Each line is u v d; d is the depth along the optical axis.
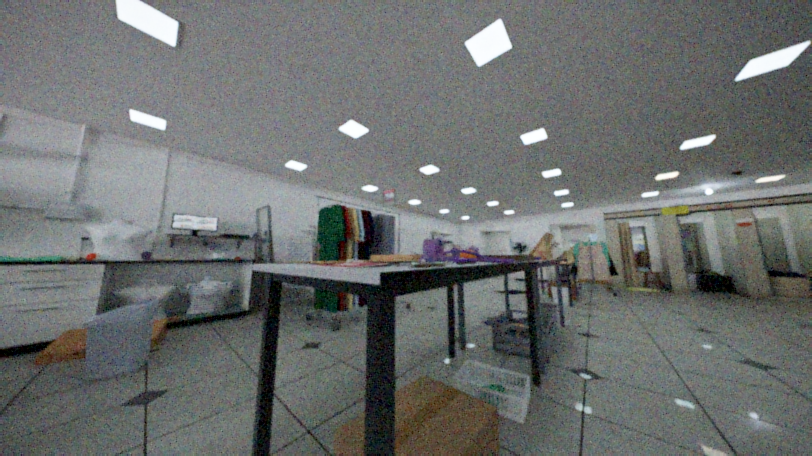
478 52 1.328
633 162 2.885
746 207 3.511
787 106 1.816
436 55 1.349
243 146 2.444
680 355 1.462
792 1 1.069
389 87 1.602
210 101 1.740
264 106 1.799
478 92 1.653
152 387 1.116
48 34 1.216
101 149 2.121
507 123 2.037
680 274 3.877
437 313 2.575
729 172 3.236
